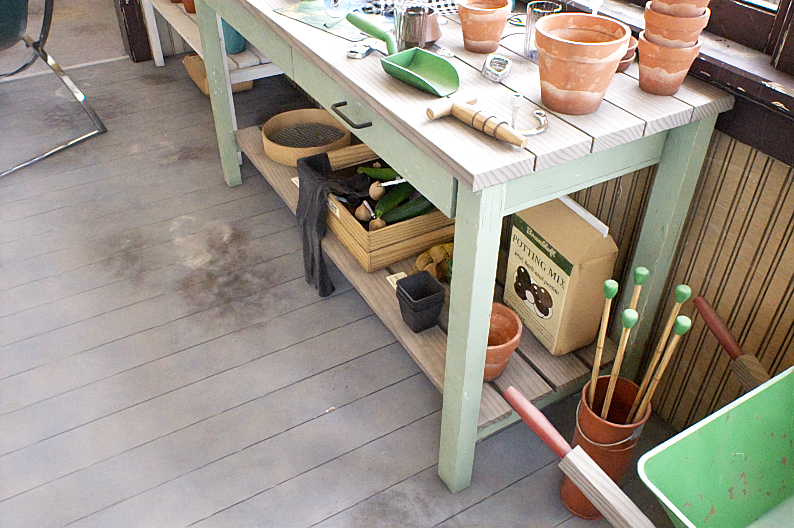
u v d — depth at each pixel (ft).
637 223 5.252
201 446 5.431
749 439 3.353
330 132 8.322
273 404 5.778
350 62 4.448
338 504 5.027
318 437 5.509
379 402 5.802
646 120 3.803
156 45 11.442
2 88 10.941
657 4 3.794
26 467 5.258
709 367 5.064
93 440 5.468
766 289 4.421
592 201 5.628
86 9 14.128
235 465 5.292
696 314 5.011
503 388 5.073
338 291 6.956
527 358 5.333
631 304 4.140
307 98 10.643
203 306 6.764
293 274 7.172
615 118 3.815
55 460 5.312
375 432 5.552
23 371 6.058
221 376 6.027
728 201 4.462
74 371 6.062
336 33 4.862
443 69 4.173
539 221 5.054
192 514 4.953
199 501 5.039
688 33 3.787
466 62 4.465
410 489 5.131
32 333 6.444
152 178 8.711
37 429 5.549
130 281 7.067
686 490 3.182
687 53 3.847
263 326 6.540
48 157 9.140
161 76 11.322
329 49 4.632
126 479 5.181
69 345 6.320
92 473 5.220
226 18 6.498
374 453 5.389
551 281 5.034
